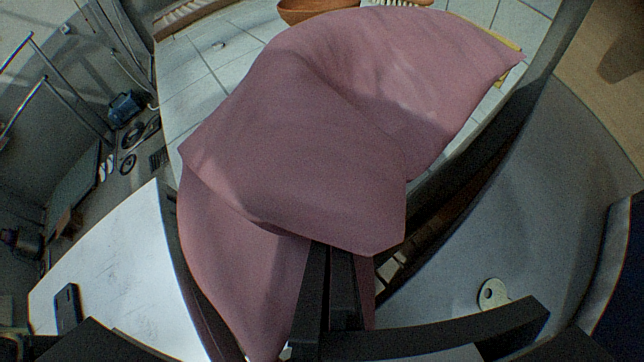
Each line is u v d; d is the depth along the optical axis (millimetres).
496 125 372
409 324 91
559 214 101
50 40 597
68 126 1181
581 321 52
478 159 471
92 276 140
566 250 87
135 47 1283
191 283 157
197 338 118
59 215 1087
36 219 1100
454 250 107
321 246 56
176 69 284
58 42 670
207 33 348
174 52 328
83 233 1037
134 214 172
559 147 129
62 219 935
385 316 95
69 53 815
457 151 176
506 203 114
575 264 80
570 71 155
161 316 125
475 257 102
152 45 1389
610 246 63
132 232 163
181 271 151
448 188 643
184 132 204
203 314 144
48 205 1184
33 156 943
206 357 111
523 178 121
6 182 708
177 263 153
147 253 152
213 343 126
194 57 294
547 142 133
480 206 116
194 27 392
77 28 741
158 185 188
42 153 1032
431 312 93
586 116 145
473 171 508
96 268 145
